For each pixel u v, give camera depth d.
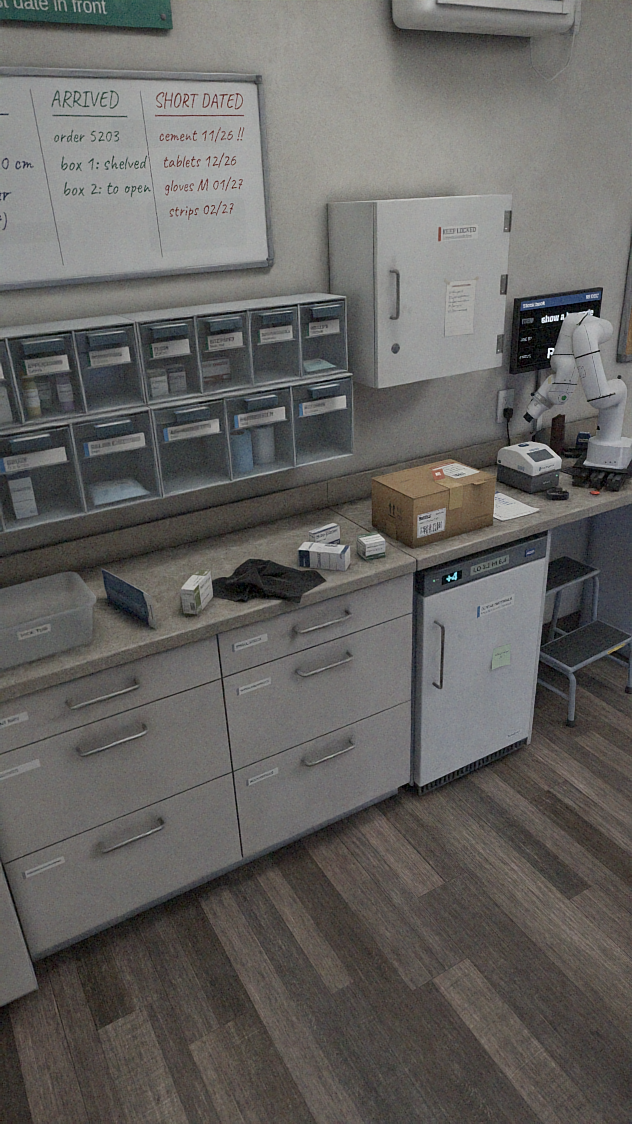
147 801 1.948
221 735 1.992
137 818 1.951
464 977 1.946
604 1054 1.758
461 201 2.052
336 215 2.098
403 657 2.231
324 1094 1.707
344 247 2.103
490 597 2.320
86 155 1.778
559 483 2.579
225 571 2.080
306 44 1.945
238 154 1.948
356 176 2.140
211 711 1.947
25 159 1.720
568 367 2.529
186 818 2.034
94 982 1.980
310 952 2.030
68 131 1.742
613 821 2.400
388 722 2.300
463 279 2.146
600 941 2.021
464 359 2.250
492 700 2.509
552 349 2.650
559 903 2.134
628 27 2.417
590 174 2.551
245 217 2.015
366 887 2.213
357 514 2.409
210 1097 1.712
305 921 2.118
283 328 2.016
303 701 2.094
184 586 1.845
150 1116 1.682
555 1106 1.664
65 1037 1.852
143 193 1.869
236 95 1.895
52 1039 1.849
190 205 1.934
